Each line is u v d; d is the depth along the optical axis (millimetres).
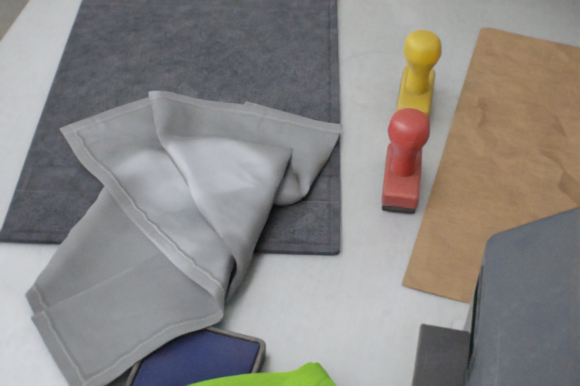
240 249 617
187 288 612
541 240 485
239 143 669
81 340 582
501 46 811
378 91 766
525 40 818
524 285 471
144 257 631
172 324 578
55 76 766
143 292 608
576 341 425
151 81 764
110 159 685
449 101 759
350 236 654
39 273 625
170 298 603
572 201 680
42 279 607
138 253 632
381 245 649
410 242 651
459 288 621
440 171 699
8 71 778
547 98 762
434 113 748
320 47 800
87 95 750
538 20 843
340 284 624
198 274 608
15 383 563
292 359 581
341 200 678
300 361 580
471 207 674
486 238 653
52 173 686
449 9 852
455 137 725
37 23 827
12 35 814
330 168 695
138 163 673
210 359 567
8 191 679
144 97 749
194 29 815
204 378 557
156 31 813
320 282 625
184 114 726
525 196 682
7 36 813
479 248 646
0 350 580
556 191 687
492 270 493
